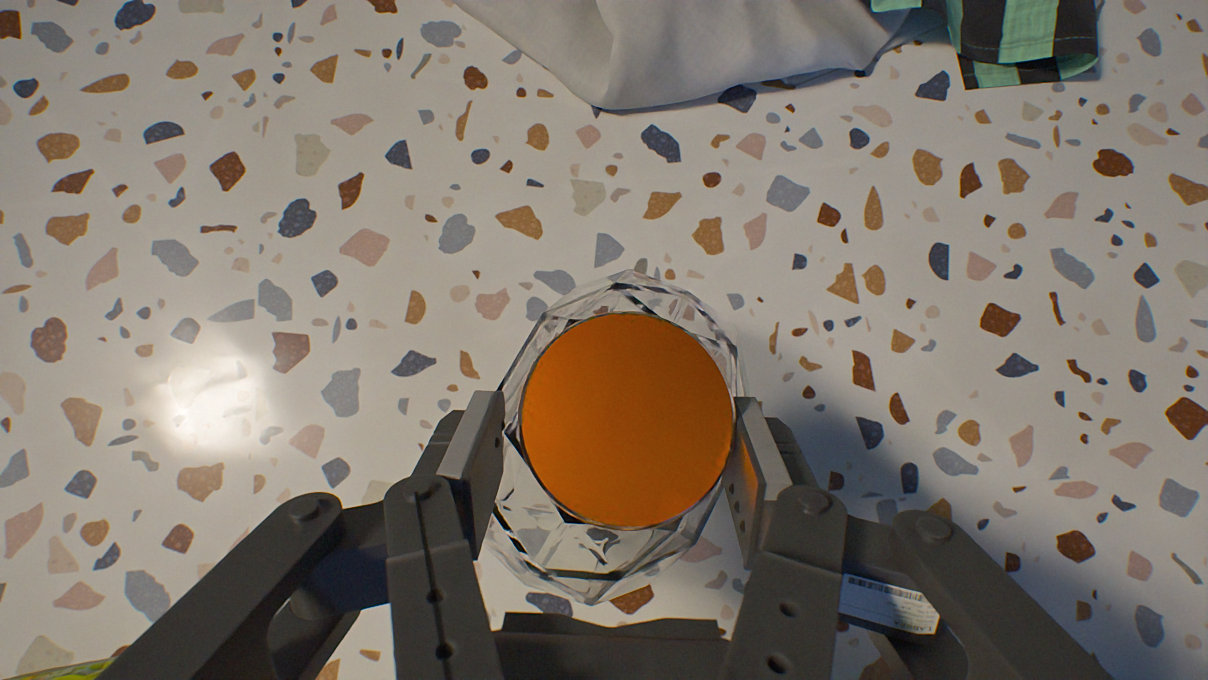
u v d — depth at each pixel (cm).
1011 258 26.9
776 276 26.4
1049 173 27.8
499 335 25.5
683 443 13.1
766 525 11.3
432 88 27.7
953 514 24.5
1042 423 25.4
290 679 9.6
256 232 26.1
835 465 24.8
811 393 25.4
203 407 24.5
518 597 23.4
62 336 24.9
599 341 13.5
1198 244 27.3
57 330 24.9
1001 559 24.2
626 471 13.0
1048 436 25.3
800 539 9.8
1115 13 29.7
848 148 27.8
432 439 13.4
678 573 23.7
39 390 24.4
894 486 24.7
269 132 27.0
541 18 26.7
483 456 12.8
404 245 26.2
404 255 26.1
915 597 9.8
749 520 12.0
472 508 11.9
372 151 27.0
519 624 8.5
